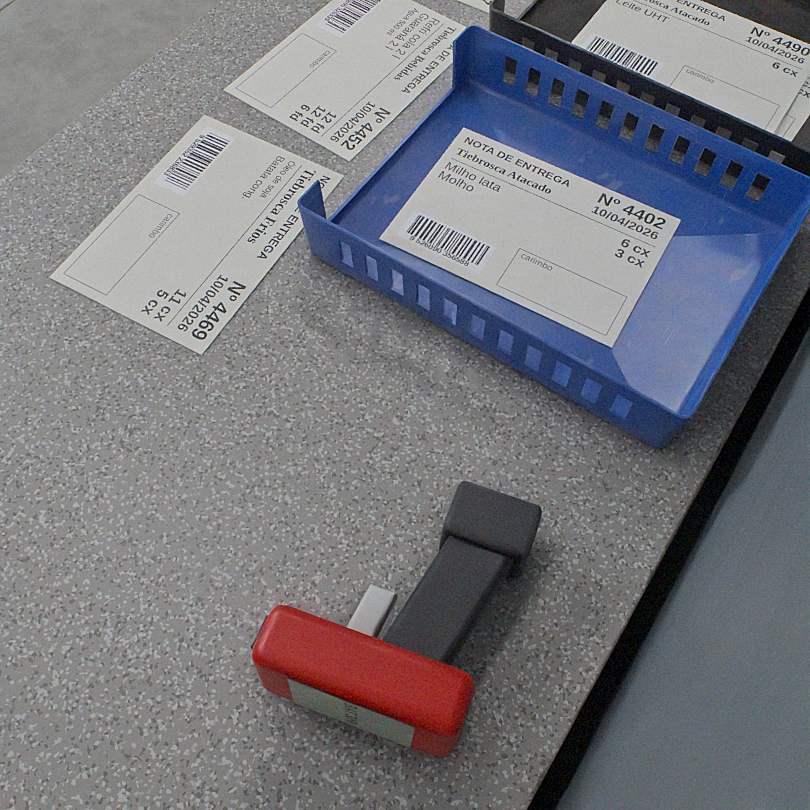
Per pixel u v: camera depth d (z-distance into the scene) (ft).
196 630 1.699
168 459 1.877
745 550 1.351
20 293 2.079
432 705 1.417
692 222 2.235
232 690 1.646
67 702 1.627
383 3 2.639
